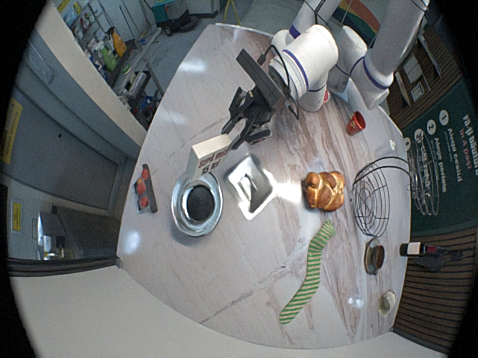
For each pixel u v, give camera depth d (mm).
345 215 535
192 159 290
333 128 604
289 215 530
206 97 605
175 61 1772
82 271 241
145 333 268
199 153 280
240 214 526
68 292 131
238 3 2167
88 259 289
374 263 446
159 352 240
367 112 649
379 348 297
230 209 528
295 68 240
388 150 483
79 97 327
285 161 564
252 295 478
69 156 588
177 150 560
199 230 458
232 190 533
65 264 165
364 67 358
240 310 467
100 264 348
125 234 492
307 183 512
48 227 279
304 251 508
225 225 518
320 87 303
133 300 353
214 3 1781
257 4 2180
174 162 551
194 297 469
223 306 468
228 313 463
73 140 606
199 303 465
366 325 435
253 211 523
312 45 218
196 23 1928
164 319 373
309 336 445
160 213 516
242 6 2135
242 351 383
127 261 473
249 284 485
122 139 813
